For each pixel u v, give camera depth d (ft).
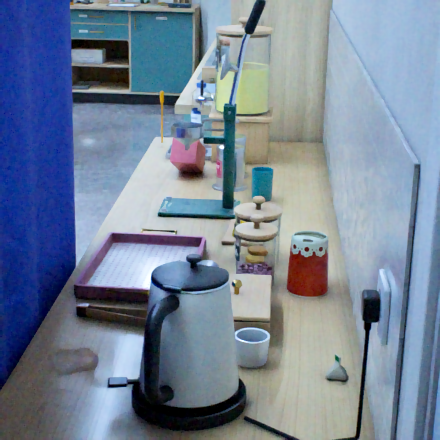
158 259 6.669
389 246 4.186
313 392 4.859
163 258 6.691
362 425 4.547
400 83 4.230
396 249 3.948
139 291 5.930
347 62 7.185
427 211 3.082
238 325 5.317
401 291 3.749
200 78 14.614
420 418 3.189
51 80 5.986
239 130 9.390
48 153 6.046
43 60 5.836
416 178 3.566
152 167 9.260
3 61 4.930
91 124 25.281
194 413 4.475
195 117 10.125
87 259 6.699
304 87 10.366
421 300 3.130
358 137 5.971
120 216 7.695
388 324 4.112
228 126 7.609
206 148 10.018
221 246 7.031
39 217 5.994
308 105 10.427
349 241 6.339
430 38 3.440
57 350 5.269
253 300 5.530
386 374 4.111
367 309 4.182
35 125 5.788
